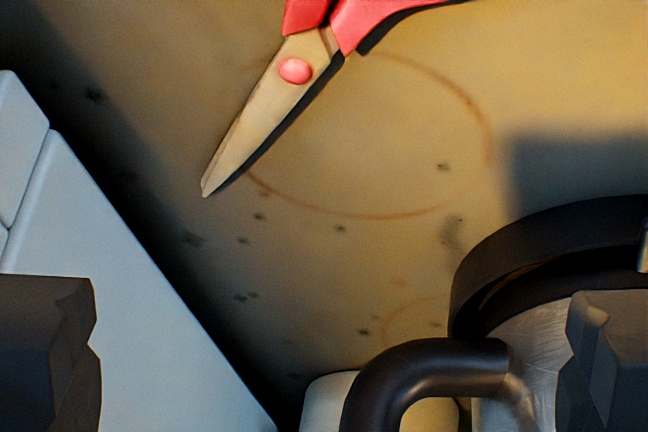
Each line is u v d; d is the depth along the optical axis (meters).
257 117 0.354
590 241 0.364
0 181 0.330
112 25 0.336
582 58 0.315
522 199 0.385
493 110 0.344
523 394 0.368
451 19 0.310
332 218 0.416
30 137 0.348
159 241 0.454
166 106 0.369
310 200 0.408
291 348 0.528
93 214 0.390
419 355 0.370
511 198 0.385
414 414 0.522
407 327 0.488
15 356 0.081
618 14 0.297
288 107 0.347
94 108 0.377
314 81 0.333
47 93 0.373
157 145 0.391
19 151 0.342
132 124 0.382
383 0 0.293
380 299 0.468
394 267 0.442
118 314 0.407
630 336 0.086
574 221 0.373
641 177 0.362
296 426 0.624
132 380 0.417
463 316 0.428
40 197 0.354
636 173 0.360
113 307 0.403
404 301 0.467
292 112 0.361
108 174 0.414
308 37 0.315
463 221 0.404
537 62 0.320
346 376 0.535
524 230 0.387
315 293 0.473
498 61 0.323
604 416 0.084
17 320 0.085
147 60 0.349
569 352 0.360
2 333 0.083
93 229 0.390
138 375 0.422
